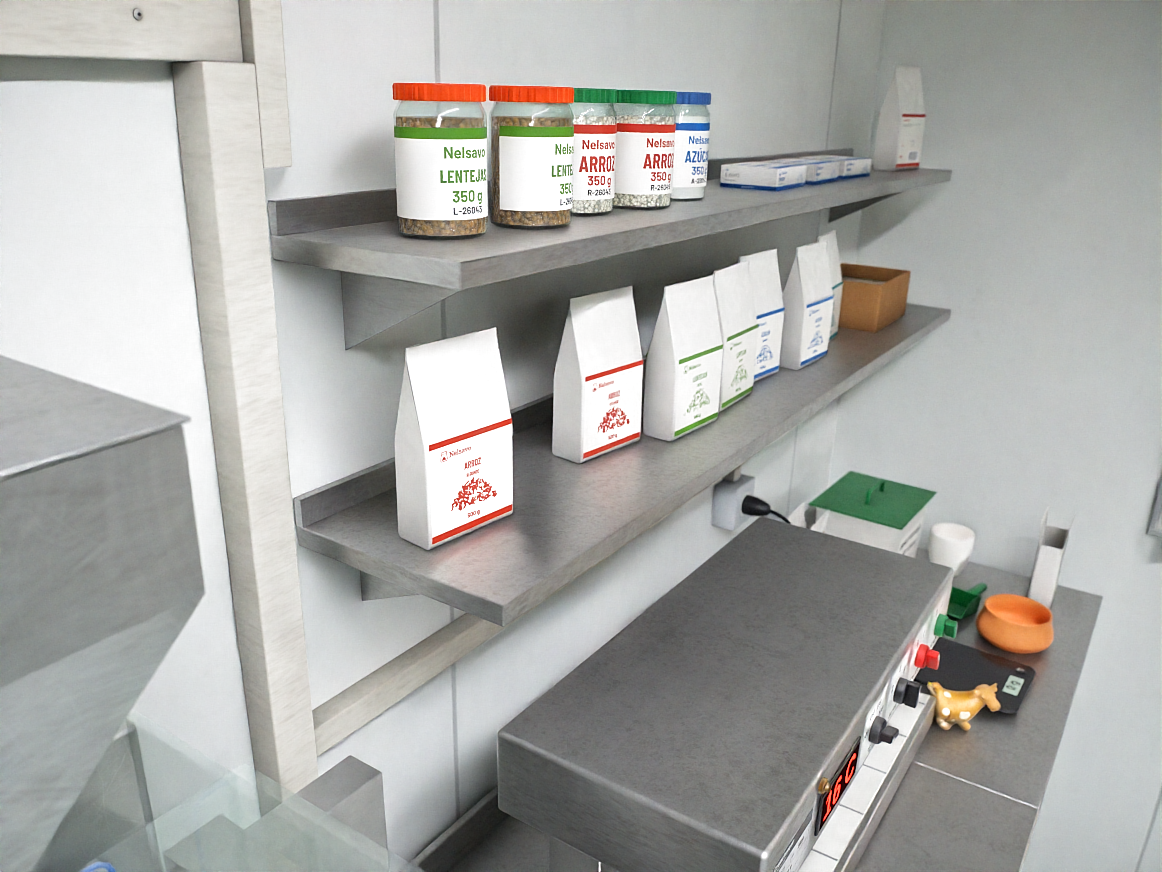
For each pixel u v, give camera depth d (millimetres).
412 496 868
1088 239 1906
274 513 841
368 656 1054
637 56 1245
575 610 1429
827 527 1962
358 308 897
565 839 917
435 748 1200
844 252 2110
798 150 1767
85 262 691
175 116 725
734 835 803
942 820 1340
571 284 1231
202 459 815
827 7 1739
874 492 2024
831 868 1160
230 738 909
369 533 907
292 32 796
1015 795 1390
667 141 1042
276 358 806
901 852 1280
